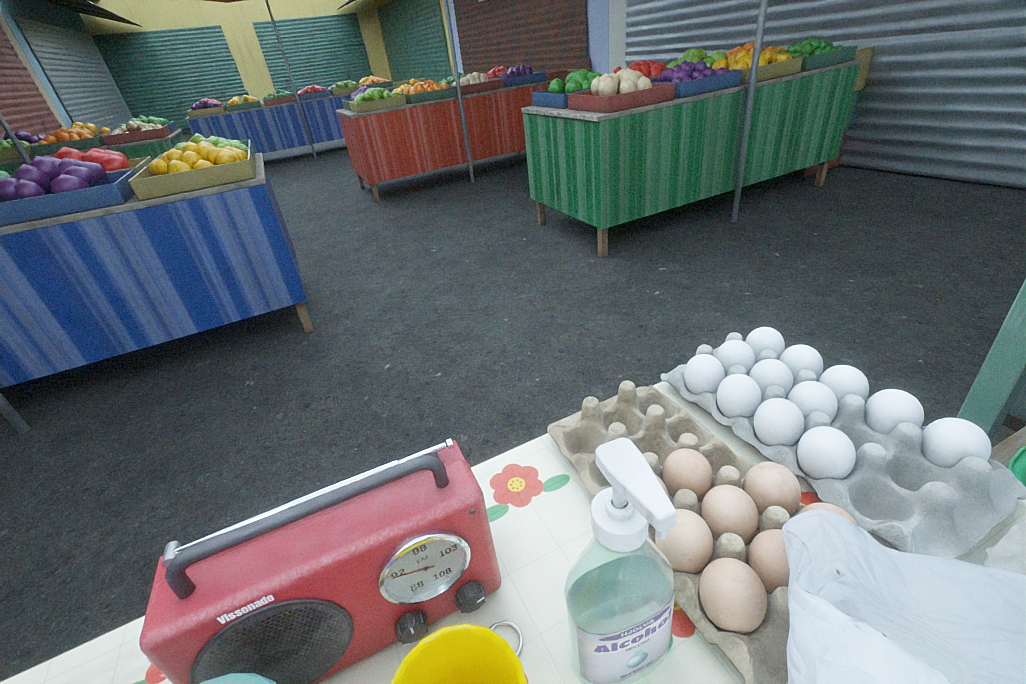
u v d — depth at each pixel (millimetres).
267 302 2129
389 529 320
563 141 2599
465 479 348
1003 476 411
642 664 325
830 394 469
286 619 308
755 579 326
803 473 440
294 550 314
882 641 213
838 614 228
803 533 332
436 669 307
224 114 6221
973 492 395
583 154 2467
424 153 4213
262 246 2024
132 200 1823
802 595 243
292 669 331
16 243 1683
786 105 2740
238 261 2008
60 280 1777
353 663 358
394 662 363
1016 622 242
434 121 4137
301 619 314
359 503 341
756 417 474
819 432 426
